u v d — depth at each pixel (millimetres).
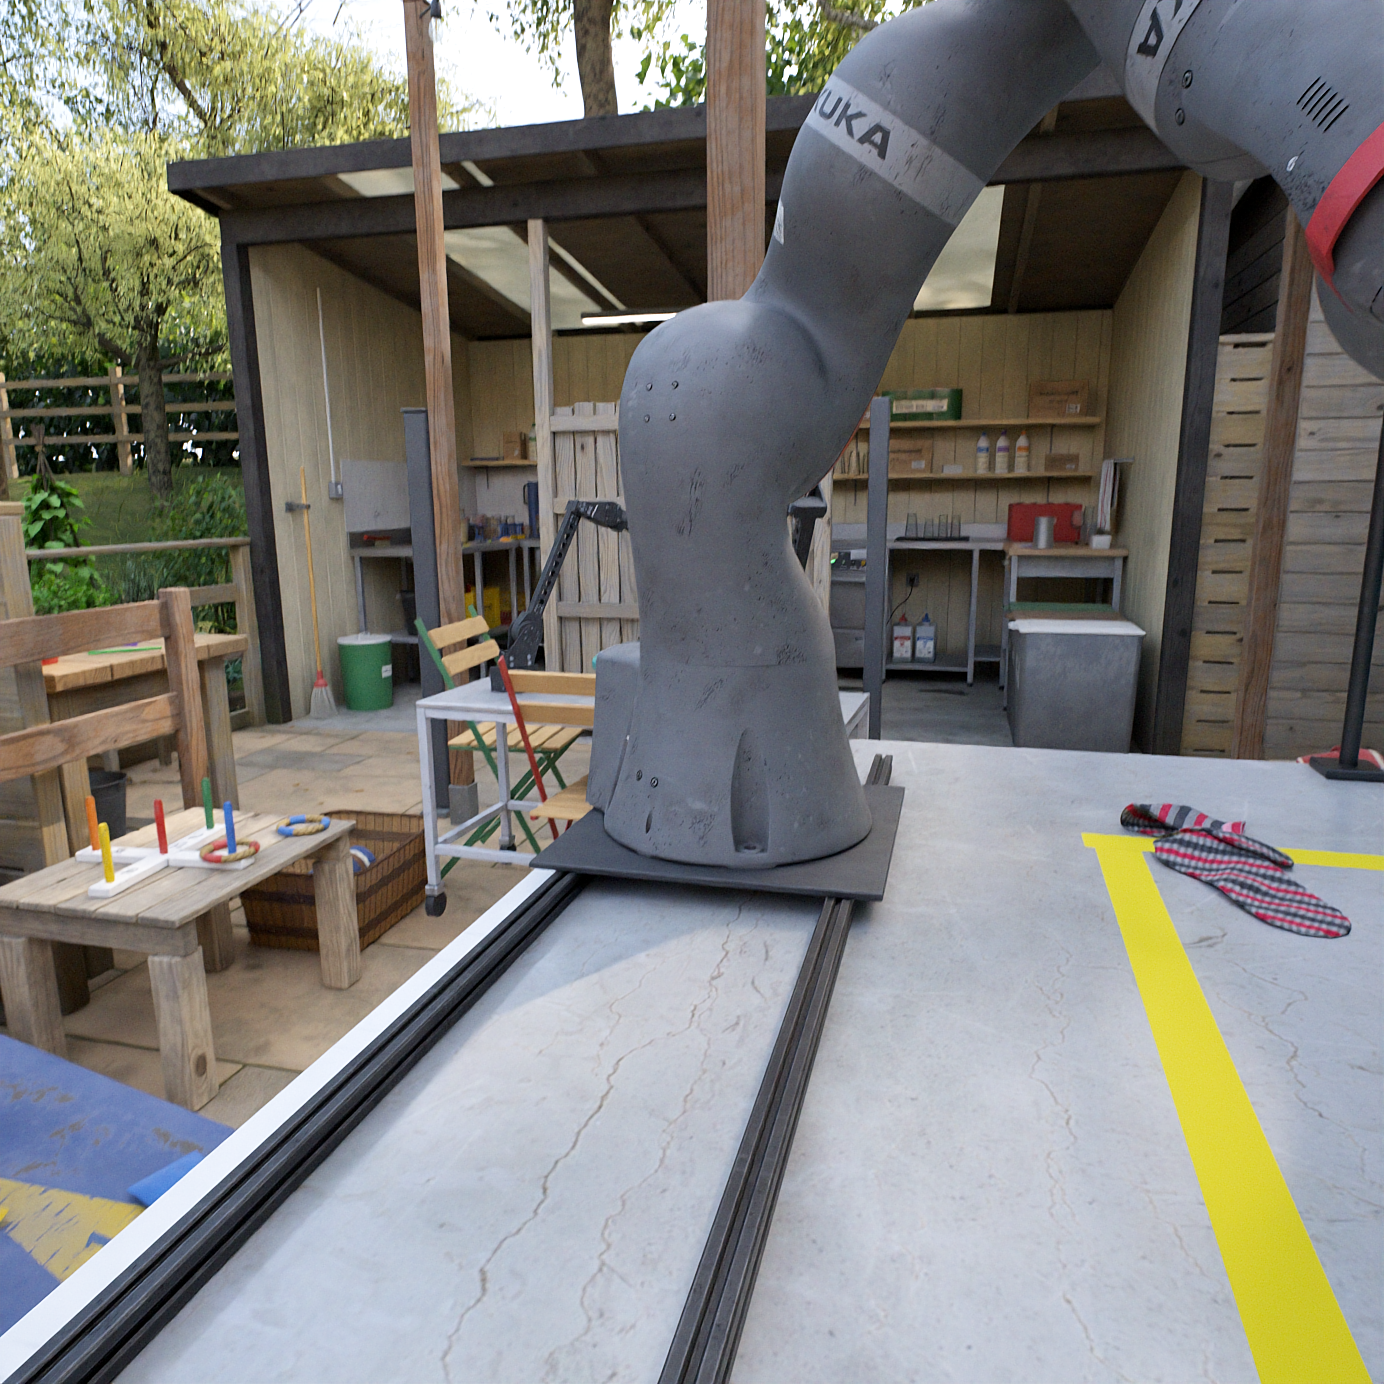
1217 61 495
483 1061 571
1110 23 558
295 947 2688
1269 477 2925
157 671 2740
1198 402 3969
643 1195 461
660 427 742
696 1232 438
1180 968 675
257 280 5049
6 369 15510
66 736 2238
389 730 5223
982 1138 500
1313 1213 446
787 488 779
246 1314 396
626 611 4774
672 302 6467
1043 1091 538
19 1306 1361
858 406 818
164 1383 365
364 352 5976
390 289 6243
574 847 841
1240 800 1038
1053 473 6162
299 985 2509
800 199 719
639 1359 374
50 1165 1590
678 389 734
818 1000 596
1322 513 3938
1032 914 763
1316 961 683
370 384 6051
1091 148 3888
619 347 6955
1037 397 6112
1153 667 4446
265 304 5114
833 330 783
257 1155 460
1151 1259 420
